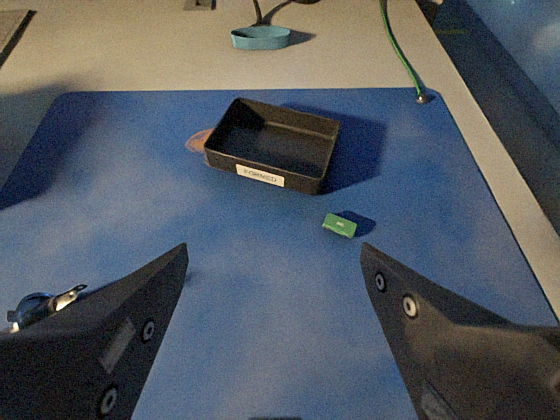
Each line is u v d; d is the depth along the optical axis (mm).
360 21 493
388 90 391
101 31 466
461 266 258
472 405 66
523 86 1777
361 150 332
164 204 289
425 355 83
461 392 70
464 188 304
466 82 1881
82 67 414
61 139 335
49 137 337
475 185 307
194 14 500
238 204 290
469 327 66
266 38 427
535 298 244
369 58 434
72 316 74
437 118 362
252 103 332
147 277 93
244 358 217
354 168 317
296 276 251
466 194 300
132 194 295
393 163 322
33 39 451
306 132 338
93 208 286
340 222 269
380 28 482
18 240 266
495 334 59
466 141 344
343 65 424
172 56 431
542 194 1409
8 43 438
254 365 215
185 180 306
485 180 313
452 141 341
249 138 333
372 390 207
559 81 1564
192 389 206
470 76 1916
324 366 215
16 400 51
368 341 224
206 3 513
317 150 324
